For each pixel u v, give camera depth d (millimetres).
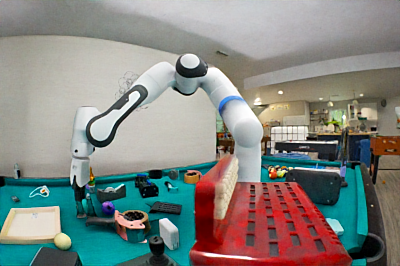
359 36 1155
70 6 1001
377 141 1543
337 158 3959
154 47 2229
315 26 1354
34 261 142
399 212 558
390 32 679
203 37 1989
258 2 1207
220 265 112
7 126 1029
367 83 2652
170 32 1847
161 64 597
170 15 1494
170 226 396
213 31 1833
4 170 952
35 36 1180
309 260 87
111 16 1361
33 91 1266
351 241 237
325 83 3440
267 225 163
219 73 608
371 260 103
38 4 748
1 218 221
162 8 1363
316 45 1773
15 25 801
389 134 3208
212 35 1931
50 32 1274
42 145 1349
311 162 1238
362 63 1564
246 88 3732
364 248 177
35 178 653
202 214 146
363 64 1551
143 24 1617
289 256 100
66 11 1047
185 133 2595
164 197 783
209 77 601
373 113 3777
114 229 450
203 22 1642
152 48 2256
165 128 2384
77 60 1610
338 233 296
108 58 1866
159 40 2033
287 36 1734
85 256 279
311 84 3722
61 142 1509
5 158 983
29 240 216
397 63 934
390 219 601
